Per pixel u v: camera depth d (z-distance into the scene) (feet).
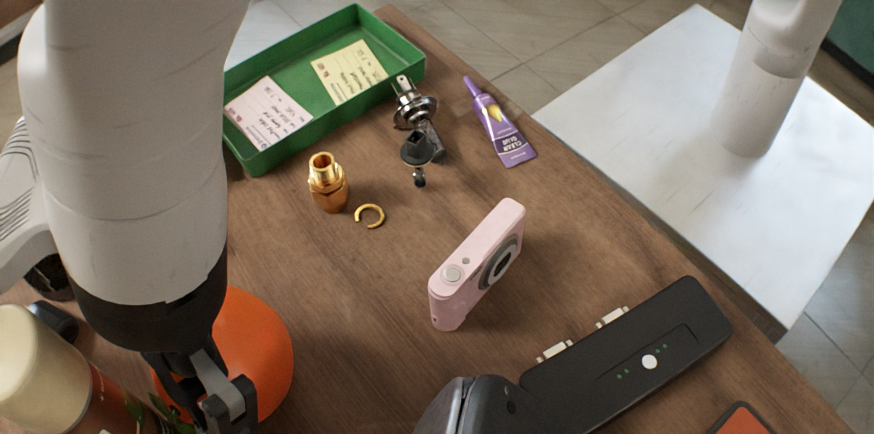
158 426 1.201
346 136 1.866
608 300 1.511
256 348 1.184
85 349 1.501
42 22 0.494
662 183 2.296
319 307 1.548
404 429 1.361
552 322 1.489
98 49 0.406
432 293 1.360
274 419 1.385
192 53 0.490
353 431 1.363
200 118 0.580
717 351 1.408
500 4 6.109
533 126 1.848
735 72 2.141
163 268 0.684
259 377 1.180
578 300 1.517
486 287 1.505
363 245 1.645
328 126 1.841
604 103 2.546
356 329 1.509
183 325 0.807
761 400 1.322
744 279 2.038
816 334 3.889
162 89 0.496
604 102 2.549
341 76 2.008
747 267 2.064
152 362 0.915
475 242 1.414
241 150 1.856
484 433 0.954
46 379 0.823
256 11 6.320
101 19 0.379
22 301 1.594
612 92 2.581
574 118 2.504
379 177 1.770
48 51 0.399
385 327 1.508
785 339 3.899
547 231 1.637
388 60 2.043
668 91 2.575
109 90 0.454
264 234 1.682
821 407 1.288
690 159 2.355
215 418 0.857
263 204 1.740
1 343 0.812
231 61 5.865
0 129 5.668
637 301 1.504
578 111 2.525
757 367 1.372
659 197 2.260
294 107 1.938
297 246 1.654
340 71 2.022
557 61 5.578
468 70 2.001
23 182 0.709
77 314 1.564
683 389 1.362
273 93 1.981
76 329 1.509
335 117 1.833
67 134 0.503
